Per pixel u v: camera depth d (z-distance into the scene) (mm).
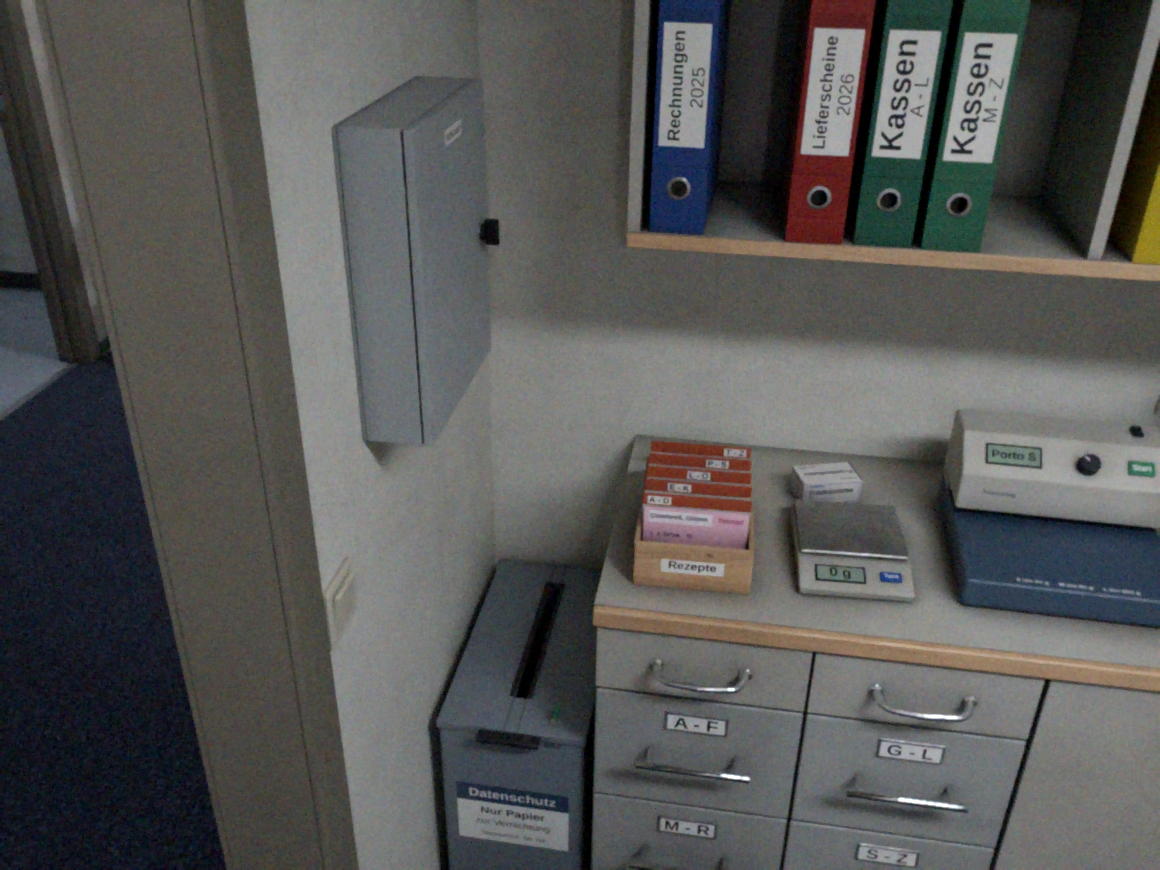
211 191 890
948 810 1514
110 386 4132
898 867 1645
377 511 1383
